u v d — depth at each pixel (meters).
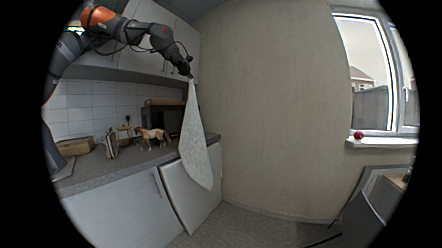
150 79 0.637
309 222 0.490
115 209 0.165
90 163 0.172
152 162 0.355
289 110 0.606
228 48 0.781
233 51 0.761
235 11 0.688
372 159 0.267
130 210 0.222
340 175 0.412
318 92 0.491
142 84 0.700
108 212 0.134
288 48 0.545
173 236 0.372
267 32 0.594
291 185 0.615
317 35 0.413
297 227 0.492
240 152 0.822
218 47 0.832
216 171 0.838
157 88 0.850
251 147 0.769
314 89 0.503
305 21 0.426
